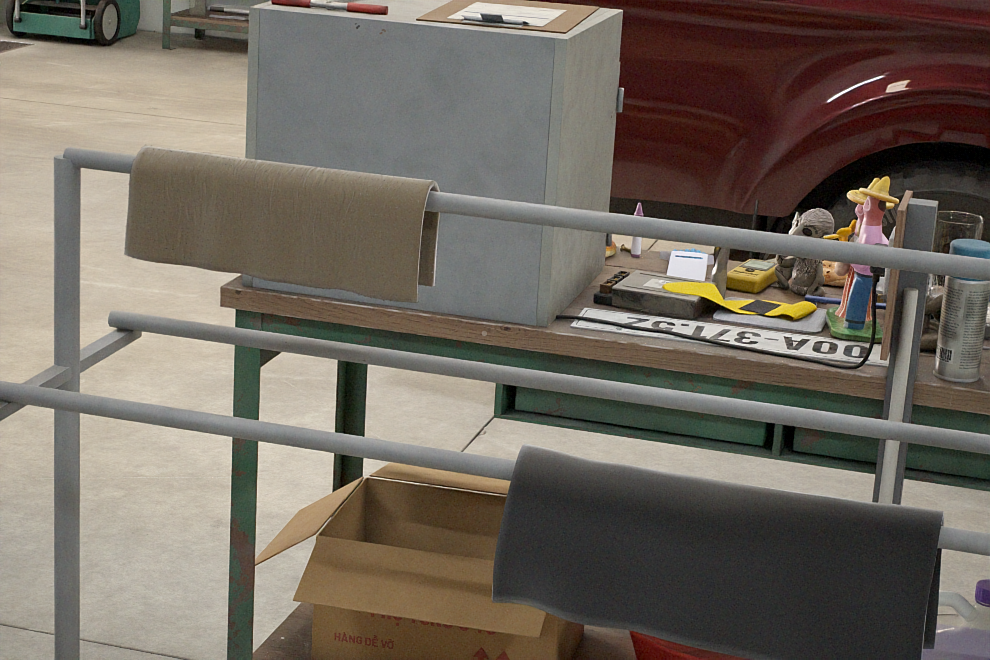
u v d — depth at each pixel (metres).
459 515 3.660
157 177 2.503
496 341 3.107
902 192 4.937
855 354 3.048
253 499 3.316
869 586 2.205
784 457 3.091
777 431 3.082
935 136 4.899
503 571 2.308
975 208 4.896
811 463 3.081
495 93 3.026
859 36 4.919
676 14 5.015
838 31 4.931
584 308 3.202
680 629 2.272
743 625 2.254
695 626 2.266
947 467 3.043
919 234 2.886
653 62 5.057
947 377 2.958
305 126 3.123
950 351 2.947
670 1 5.006
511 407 3.241
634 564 2.268
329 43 3.078
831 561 2.207
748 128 5.048
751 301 3.291
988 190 4.885
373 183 2.442
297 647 3.540
